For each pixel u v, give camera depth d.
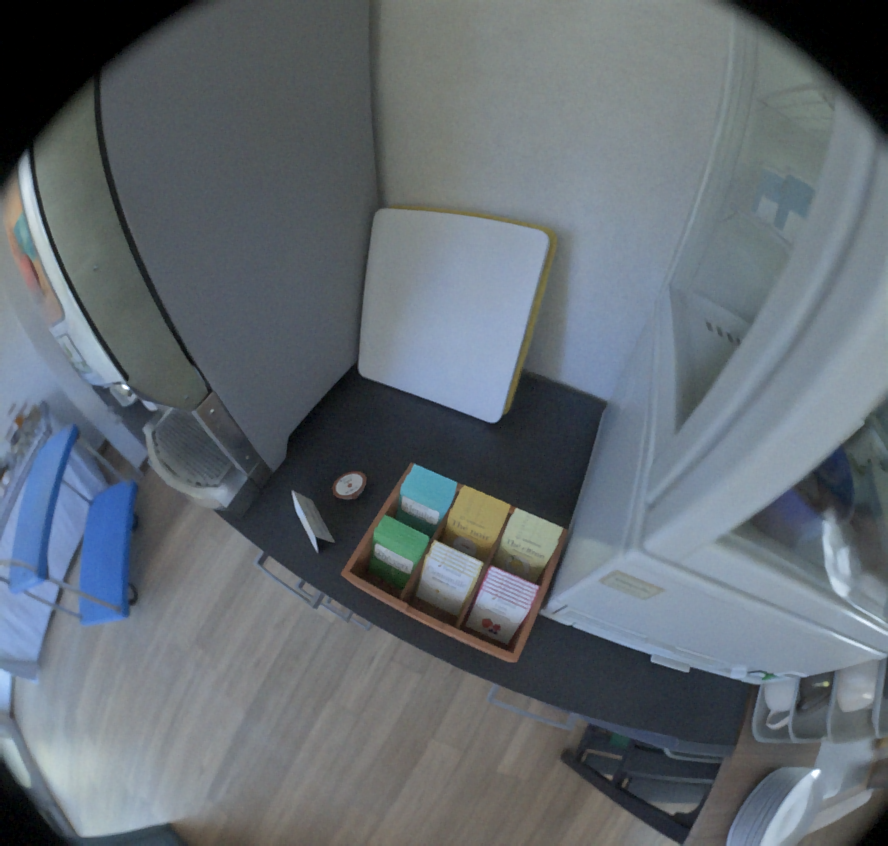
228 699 0.950
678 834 0.252
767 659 0.235
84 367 0.202
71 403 1.165
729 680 0.348
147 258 0.180
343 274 0.473
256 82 0.130
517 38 0.161
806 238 0.056
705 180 0.194
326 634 1.150
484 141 0.332
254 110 0.162
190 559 1.251
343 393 0.619
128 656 0.929
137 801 0.462
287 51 0.115
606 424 0.489
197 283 0.255
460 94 0.269
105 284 0.149
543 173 0.348
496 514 0.419
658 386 0.262
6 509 0.513
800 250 0.062
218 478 0.465
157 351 0.246
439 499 0.432
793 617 0.152
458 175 0.396
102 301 0.154
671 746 0.316
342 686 1.049
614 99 0.206
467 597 0.401
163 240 0.185
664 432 0.210
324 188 0.335
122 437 1.262
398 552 0.402
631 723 0.335
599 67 0.169
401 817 0.775
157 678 0.917
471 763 0.915
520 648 0.342
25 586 0.405
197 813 0.582
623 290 0.448
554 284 0.499
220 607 1.155
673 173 0.260
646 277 0.410
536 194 0.381
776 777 0.204
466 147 0.349
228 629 1.110
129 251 0.155
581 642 0.401
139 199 0.130
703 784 0.483
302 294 0.417
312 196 0.328
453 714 1.018
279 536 0.466
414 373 0.584
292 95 0.181
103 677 0.814
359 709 1.007
